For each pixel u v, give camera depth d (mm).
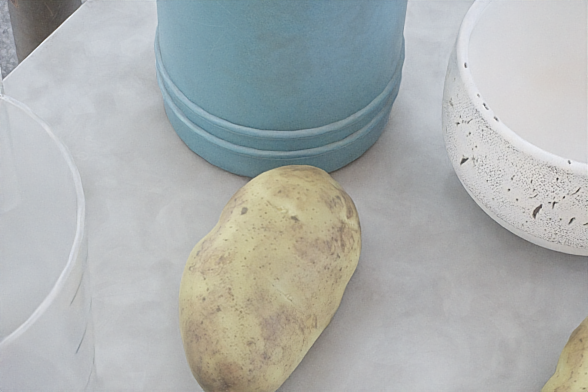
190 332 490
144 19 633
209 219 565
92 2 639
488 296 547
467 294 547
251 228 504
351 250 519
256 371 484
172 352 526
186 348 492
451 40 632
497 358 530
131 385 517
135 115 598
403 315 540
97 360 523
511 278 553
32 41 855
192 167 581
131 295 541
